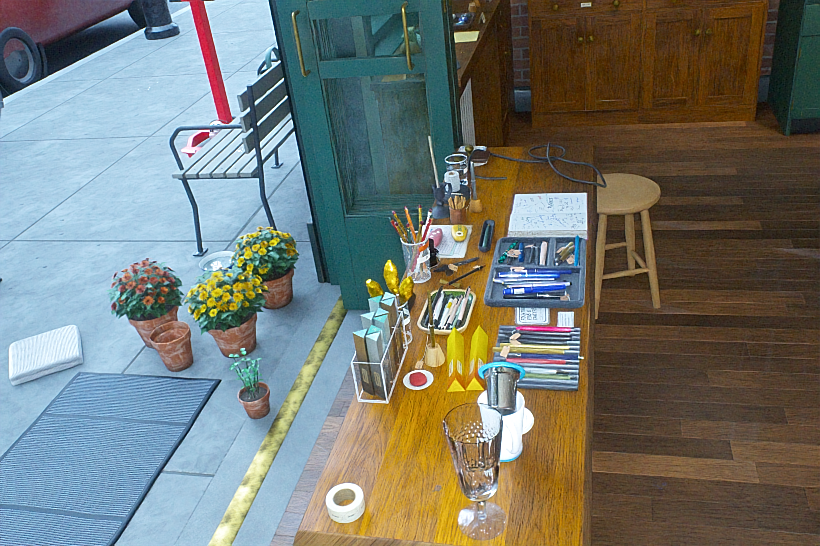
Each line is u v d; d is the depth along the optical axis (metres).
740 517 2.046
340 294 3.266
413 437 1.355
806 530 1.988
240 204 4.206
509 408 1.210
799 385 2.460
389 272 1.568
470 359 1.522
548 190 2.159
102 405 2.777
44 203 4.550
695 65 4.304
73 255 3.897
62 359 2.992
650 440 2.326
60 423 2.715
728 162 3.955
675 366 2.610
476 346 1.521
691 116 4.457
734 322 2.784
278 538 2.164
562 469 1.250
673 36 4.255
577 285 1.711
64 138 5.599
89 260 3.827
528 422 1.348
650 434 2.348
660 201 3.667
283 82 3.675
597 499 2.154
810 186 3.624
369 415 1.420
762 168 3.848
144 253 3.824
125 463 2.496
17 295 3.595
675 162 4.029
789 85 4.074
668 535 2.024
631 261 3.077
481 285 1.765
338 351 2.910
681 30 4.230
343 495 1.241
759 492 2.110
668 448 2.290
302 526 1.209
